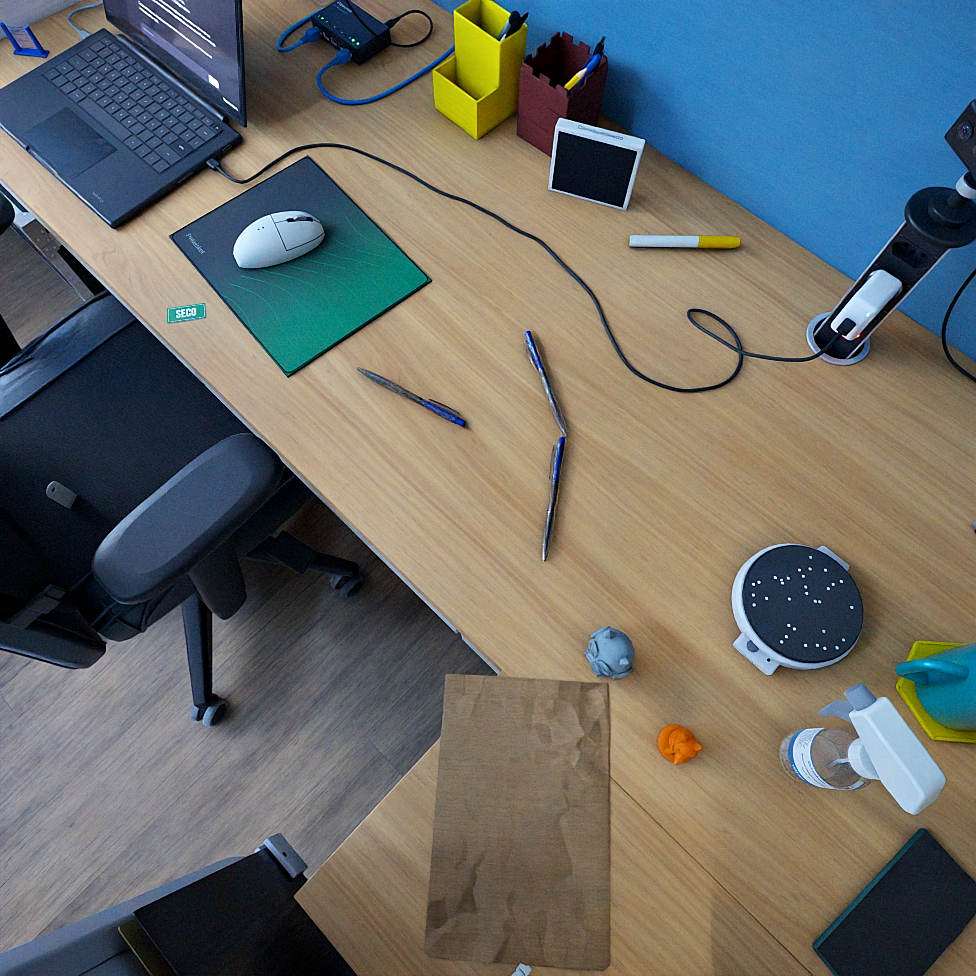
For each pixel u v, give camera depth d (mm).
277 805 1319
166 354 1076
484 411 762
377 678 1408
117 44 961
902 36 620
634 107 889
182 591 978
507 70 859
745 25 714
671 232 857
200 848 1291
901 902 579
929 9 592
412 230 856
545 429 754
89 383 1055
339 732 1368
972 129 550
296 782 1334
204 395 1050
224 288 818
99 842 1293
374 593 1474
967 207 600
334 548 1511
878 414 763
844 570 666
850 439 751
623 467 737
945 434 754
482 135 914
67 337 1072
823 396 771
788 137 766
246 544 1008
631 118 905
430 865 595
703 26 747
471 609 679
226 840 1296
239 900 578
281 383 774
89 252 841
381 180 887
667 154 904
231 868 613
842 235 802
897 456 743
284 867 707
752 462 740
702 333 801
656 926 579
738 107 784
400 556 699
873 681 655
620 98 895
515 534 708
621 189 840
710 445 747
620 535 708
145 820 1308
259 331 796
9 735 1363
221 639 1436
